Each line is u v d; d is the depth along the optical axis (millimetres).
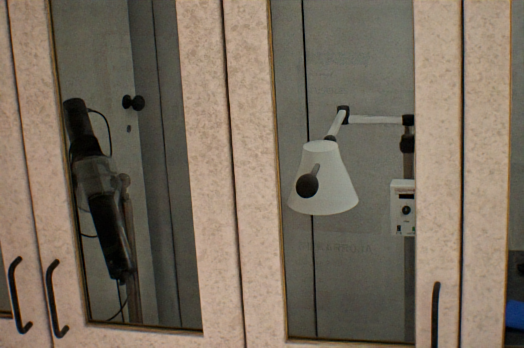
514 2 1506
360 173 1383
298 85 1473
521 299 1427
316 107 1477
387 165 1394
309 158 1443
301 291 1478
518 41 1521
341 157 1440
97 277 1466
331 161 1428
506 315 1439
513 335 1438
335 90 1465
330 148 1474
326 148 1475
